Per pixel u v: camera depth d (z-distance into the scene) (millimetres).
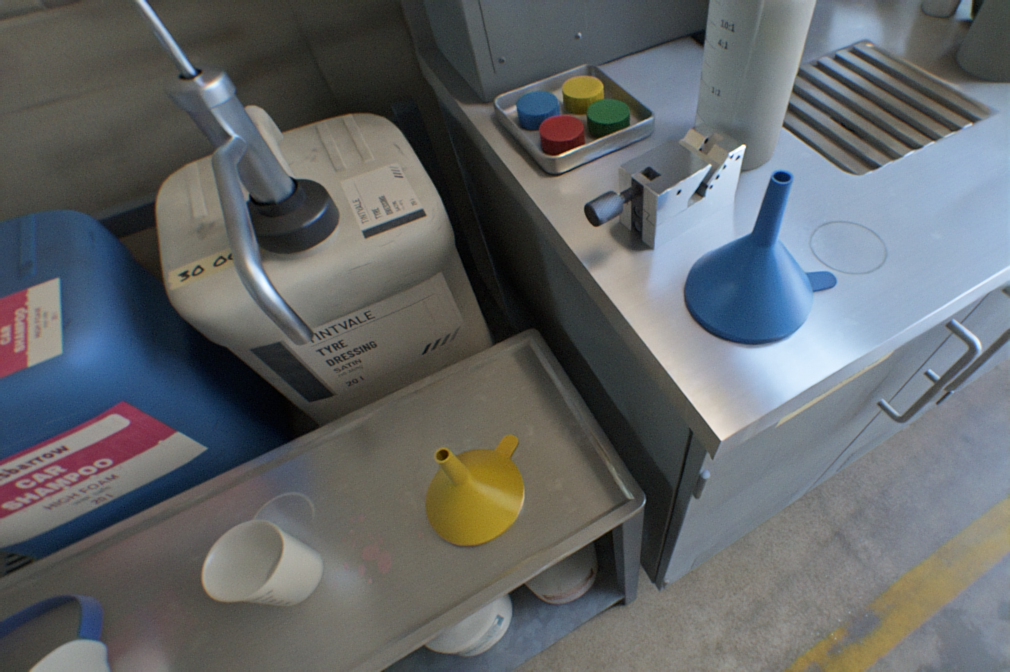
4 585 496
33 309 441
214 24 549
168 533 527
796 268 390
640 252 451
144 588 499
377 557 509
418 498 541
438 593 489
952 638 1067
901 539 1177
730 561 1161
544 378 618
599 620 1103
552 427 582
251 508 540
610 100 542
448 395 608
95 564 512
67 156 565
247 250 279
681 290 426
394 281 518
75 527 539
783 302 382
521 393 607
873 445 1097
